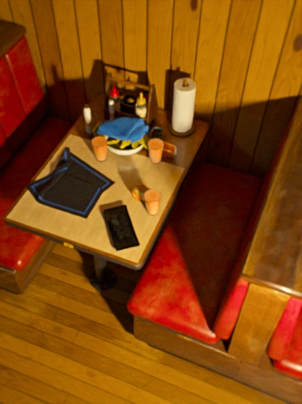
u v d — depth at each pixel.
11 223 2.362
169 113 2.890
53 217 2.380
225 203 2.841
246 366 2.385
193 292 2.463
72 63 2.939
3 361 2.700
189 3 2.377
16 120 2.981
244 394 2.601
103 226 2.348
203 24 2.427
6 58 2.785
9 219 2.374
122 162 2.625
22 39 2.868
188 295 2.453
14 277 2.690
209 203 2.841
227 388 2.618
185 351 2.540
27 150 3.102
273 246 1.900
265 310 1.945
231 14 2.337
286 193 2.074
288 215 1.998
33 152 3.092
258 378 2.430
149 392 2.599
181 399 2.579
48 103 3.281
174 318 2.381
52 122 3.278
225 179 2.962
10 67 2.830
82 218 2.378
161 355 2.724
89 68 2.915
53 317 2.863
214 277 2.519
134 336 2.661
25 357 2.713
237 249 2.634
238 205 2.831
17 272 2.689
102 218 2.379
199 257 2.593
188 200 2.853
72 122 3.327
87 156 2.651
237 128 2.815
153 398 2.580
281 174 2.144
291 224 1.969
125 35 2.648
